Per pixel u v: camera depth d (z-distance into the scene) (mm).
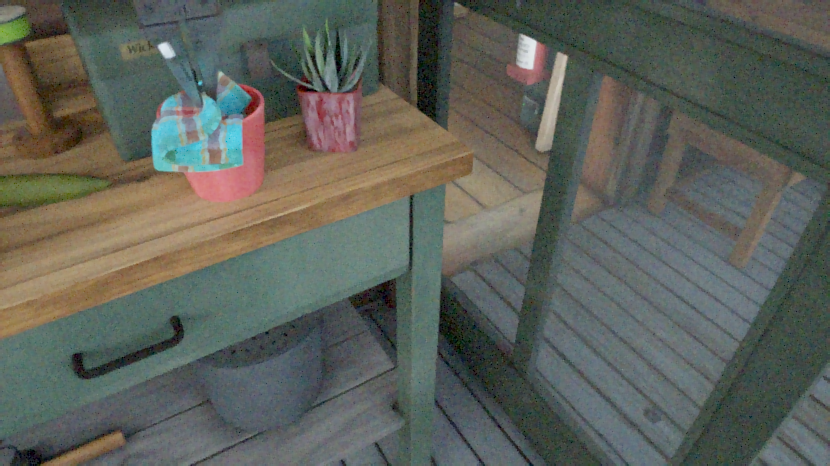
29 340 512
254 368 862
